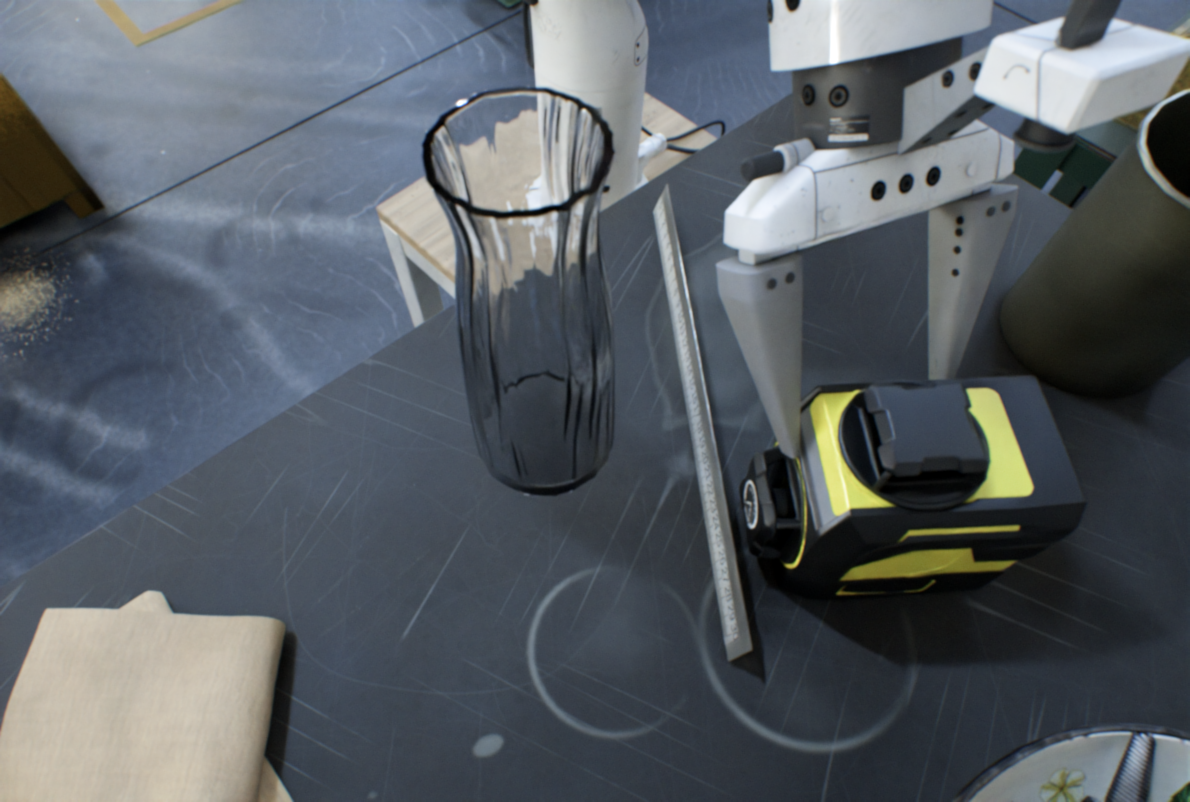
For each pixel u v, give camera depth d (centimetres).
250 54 192.1
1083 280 38.8
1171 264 35.0
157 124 180.1
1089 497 40.5
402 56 190.5
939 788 33.9
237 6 201.8
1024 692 35.8
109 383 144.8
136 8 201.8
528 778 34.5
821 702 35.8
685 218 50.8
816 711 35.6
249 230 163.1
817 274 48.3
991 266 32.7
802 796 33.9
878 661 36.7
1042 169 74.9
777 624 37.6
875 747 34.8
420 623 38.1
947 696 35.8
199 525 40.9
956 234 31.9
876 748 34.8
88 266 159.1
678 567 39.2
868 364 44.9
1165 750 30.3
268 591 39.0
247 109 182.1
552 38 55.3
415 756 35.1
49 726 34.5
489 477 41.9
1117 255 36.7
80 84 187.4
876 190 28.1
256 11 200.6
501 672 36.8
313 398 44.6
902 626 37.4
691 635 37.5
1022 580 38.4
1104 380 41.9
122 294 155.3
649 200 51.7
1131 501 40.4
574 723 35.6
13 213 156.3
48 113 182.4
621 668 36.8
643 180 73.9
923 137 25.6
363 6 200.9
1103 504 40.3
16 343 149.8
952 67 23.4
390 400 44.4
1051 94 20.4
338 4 201.5
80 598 39.1
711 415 43.5
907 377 44.4
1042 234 49.5
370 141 175.7
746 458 42.1
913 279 47.9
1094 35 20.2
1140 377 41.4
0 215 155.1
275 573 39.5
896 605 37.9
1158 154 39.7
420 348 46.2
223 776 32.5
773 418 33.0
